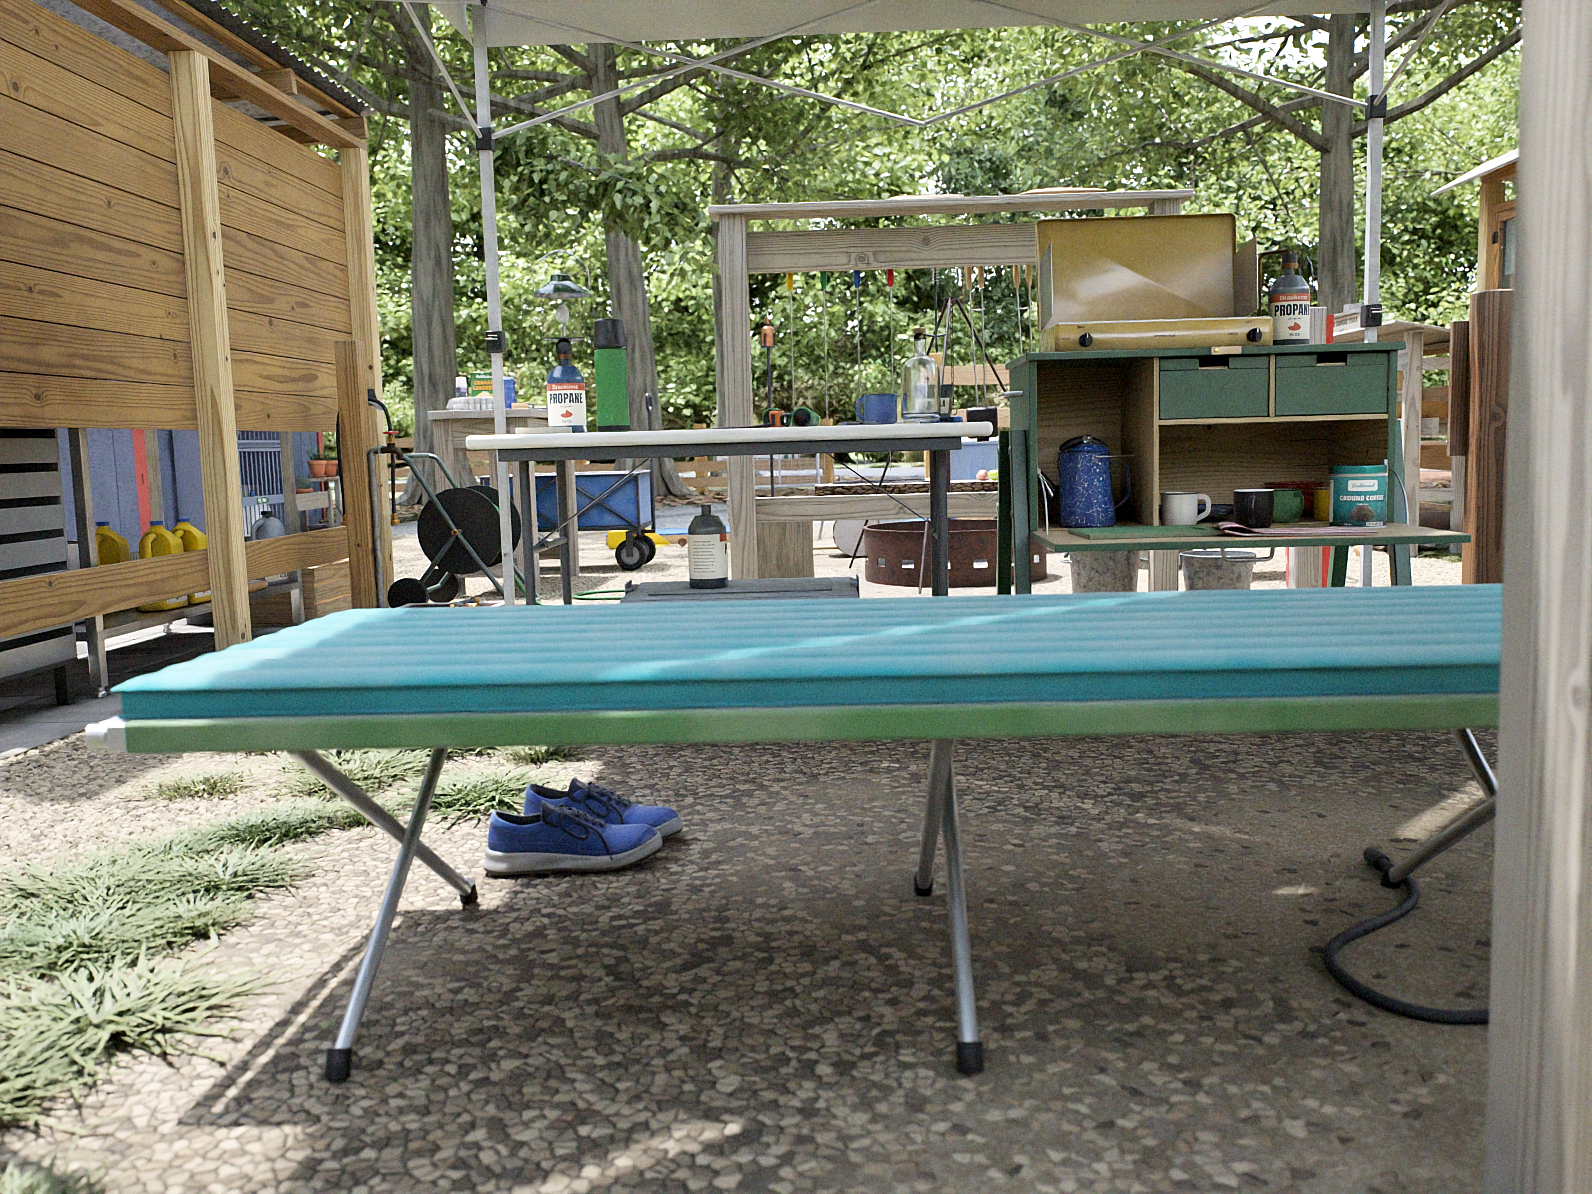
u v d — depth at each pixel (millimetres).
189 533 4665
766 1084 1493
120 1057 1576
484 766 3029
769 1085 1490
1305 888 2063
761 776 2873
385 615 1975
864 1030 1621
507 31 3655
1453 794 2578
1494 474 3522
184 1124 1440
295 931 2011
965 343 42820
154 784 2894
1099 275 3518
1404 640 1504
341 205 5780
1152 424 3187
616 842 2249
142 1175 1340
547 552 7450
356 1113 1453
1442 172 21064
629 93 43525
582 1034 1633
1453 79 12893
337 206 5735
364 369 5315
